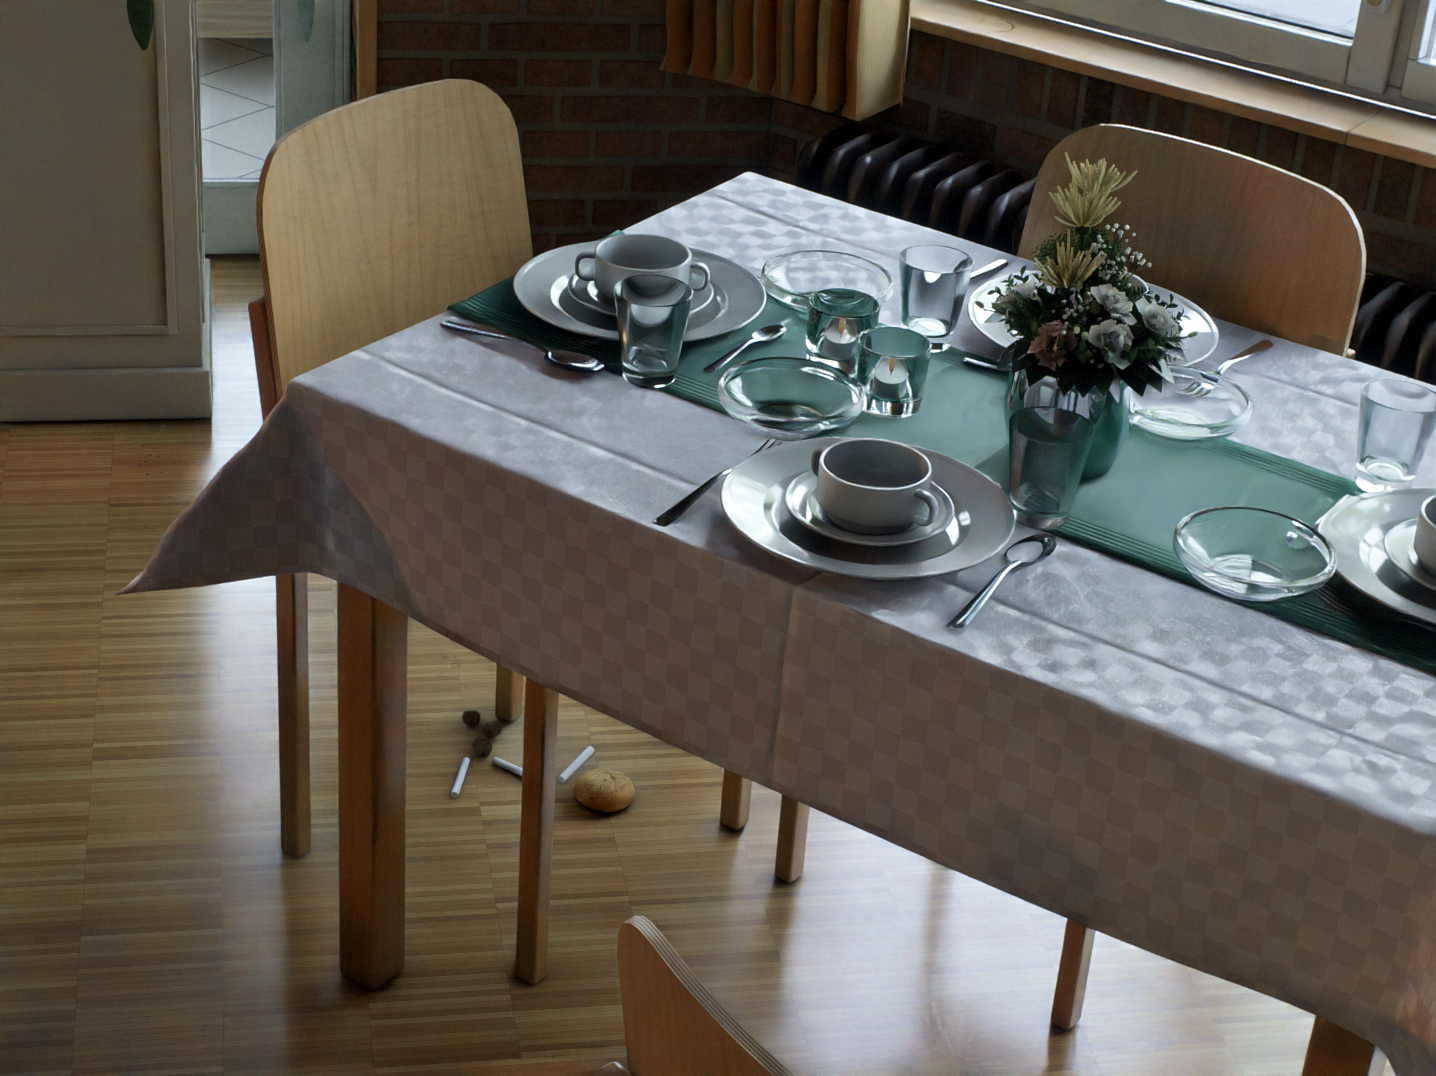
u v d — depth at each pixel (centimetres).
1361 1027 206.3
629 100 429.1
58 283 392.3
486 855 310.0
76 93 378.3
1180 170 291.7
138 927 293.2
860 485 235.5
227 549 257.5
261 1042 277.2
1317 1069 213.1
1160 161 292.7
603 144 431.9
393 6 413.8
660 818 319.3
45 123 379.6
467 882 304.9
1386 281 381.1
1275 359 273.6
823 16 398.2
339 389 249.8
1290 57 386.2
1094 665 214.7
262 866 304.9
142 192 387.5
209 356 407.3
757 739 230.6
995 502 235.3
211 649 346.9
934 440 250.2
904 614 220.2
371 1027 280.6
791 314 274.8
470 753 329.1
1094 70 390.5
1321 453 254.1
